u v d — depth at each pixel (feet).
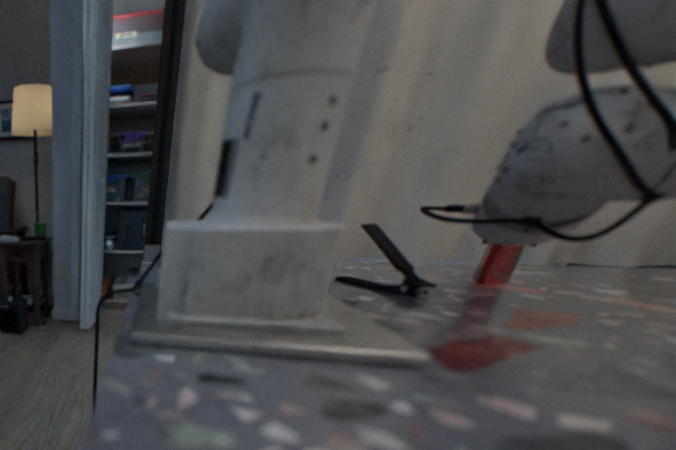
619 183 0.932
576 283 1.499
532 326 1.046
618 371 0.783
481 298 1.322
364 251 2.138
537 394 0.703
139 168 9.511
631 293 1.345
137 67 8.547
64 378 6.163
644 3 0.830
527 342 0.939
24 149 10.065
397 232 2.032
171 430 0.618
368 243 2.117
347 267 1.905
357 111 1.863
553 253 1.843
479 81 1.701
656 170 0.888
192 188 2.158
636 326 1.030
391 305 1.263
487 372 0.791
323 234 0.889
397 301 1.307
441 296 1.356
